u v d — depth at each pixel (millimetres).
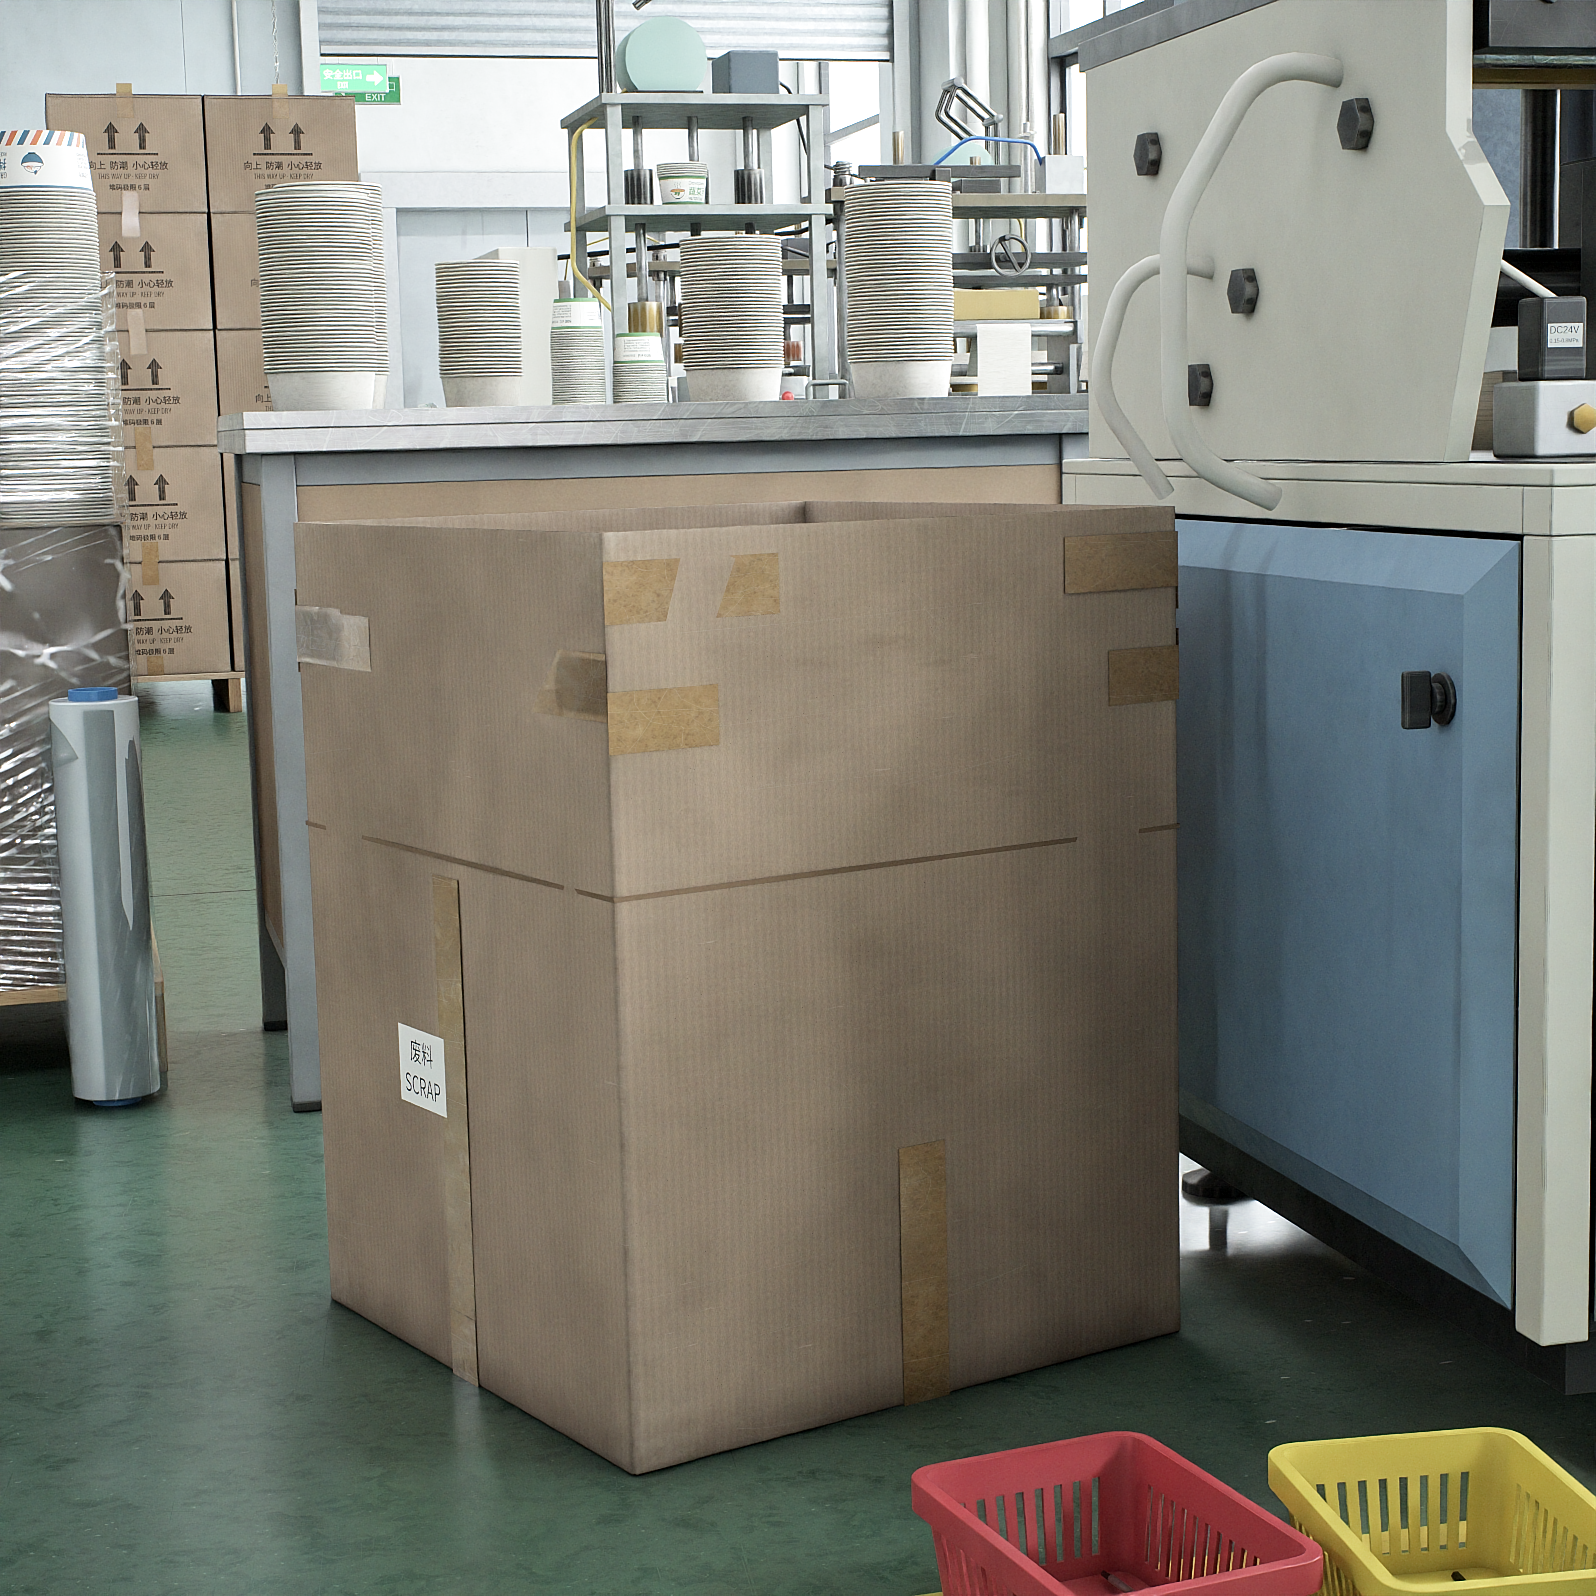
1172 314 2281
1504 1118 2082
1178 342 2286
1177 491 2628
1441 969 2125
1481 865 2071
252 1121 3390
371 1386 2432
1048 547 2347
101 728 3403
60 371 3618
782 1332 2271
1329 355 2299
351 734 2513
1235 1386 2378
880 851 2279
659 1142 2186
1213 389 2533
